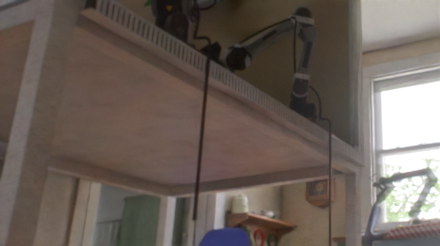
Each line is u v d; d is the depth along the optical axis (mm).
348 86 2209
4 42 1010
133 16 1036
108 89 1340
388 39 4291
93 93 1362
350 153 1897
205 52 1772
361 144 2085
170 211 2349
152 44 1072
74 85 1312
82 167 1972
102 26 1012
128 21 1026
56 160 1880
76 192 2127
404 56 4334
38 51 900
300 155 1941
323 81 2268
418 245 1054
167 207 2337
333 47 2300
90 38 1003
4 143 1720
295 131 1606
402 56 4342
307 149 1716
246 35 2530
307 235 4188
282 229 4201
